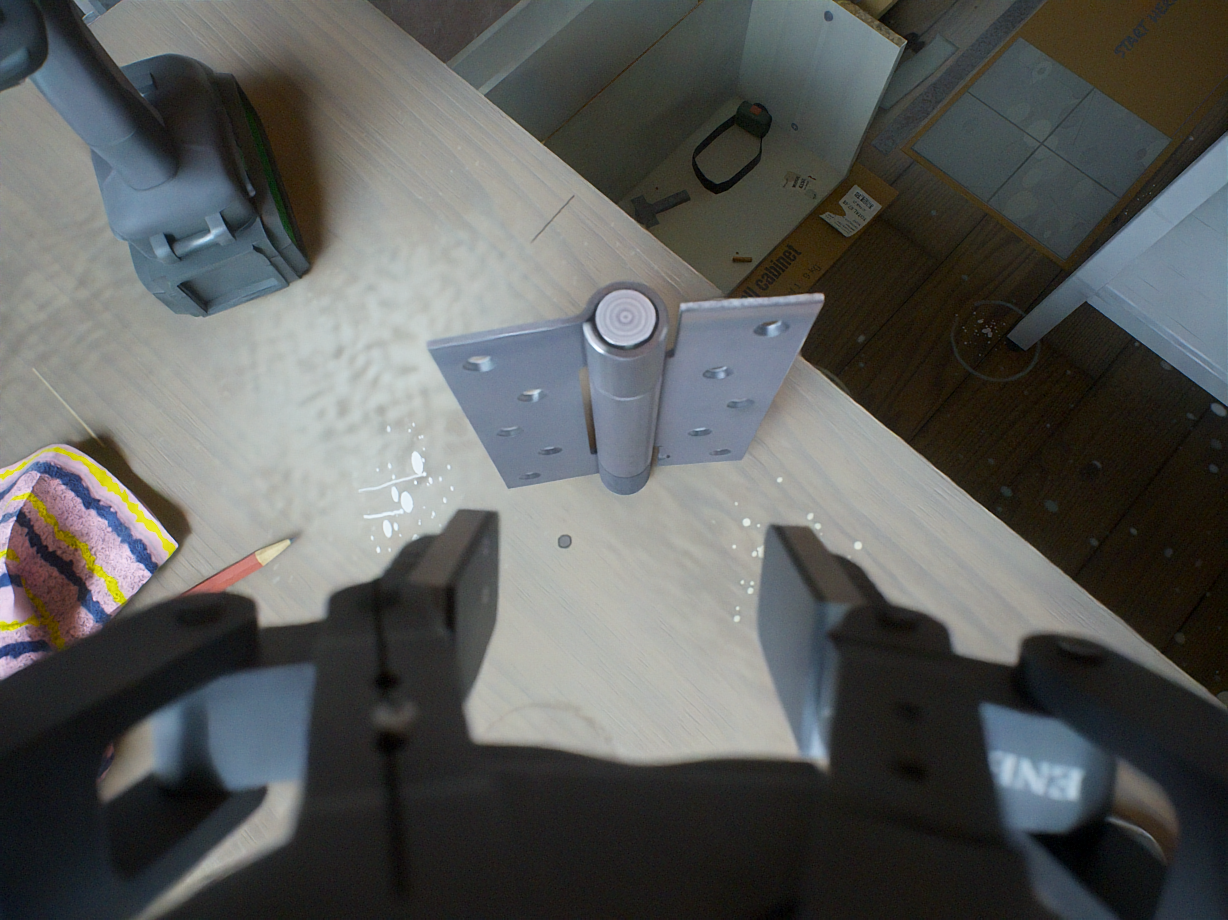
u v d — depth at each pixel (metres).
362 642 0.074
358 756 0.057
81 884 0.071
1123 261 0.960
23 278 0.385
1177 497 1.162
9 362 0.373
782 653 0.121
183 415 0.365
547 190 0.395
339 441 0.361
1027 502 1.163
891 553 0.344
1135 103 1.342
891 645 0.090
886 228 1.288
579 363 0.233
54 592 0.333
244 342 0.375
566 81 1.164
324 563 0.346
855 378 1.219
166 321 0.378
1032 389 1.210
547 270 0.383
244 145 0.356
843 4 1.053
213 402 0.367
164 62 0.332
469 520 0.129
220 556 0.347
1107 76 1.358
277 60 0.418
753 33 1.204
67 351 0.375
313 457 0.359
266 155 0.392
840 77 1.144
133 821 0.085
